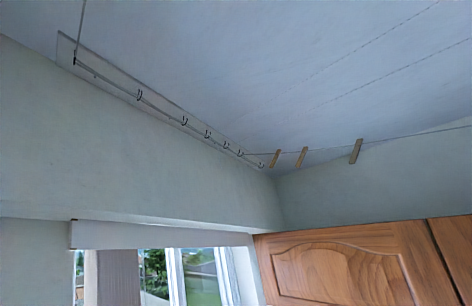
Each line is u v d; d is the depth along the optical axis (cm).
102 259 47.5
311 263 68.2
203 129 57.5
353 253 59.4
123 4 28.7
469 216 43.4
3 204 28.7
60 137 33.8
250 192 79.4
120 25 31.4
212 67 39.1
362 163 74.8
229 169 72.5
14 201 27.3
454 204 57.5
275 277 78.6
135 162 43.5
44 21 30.6
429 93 47.4
